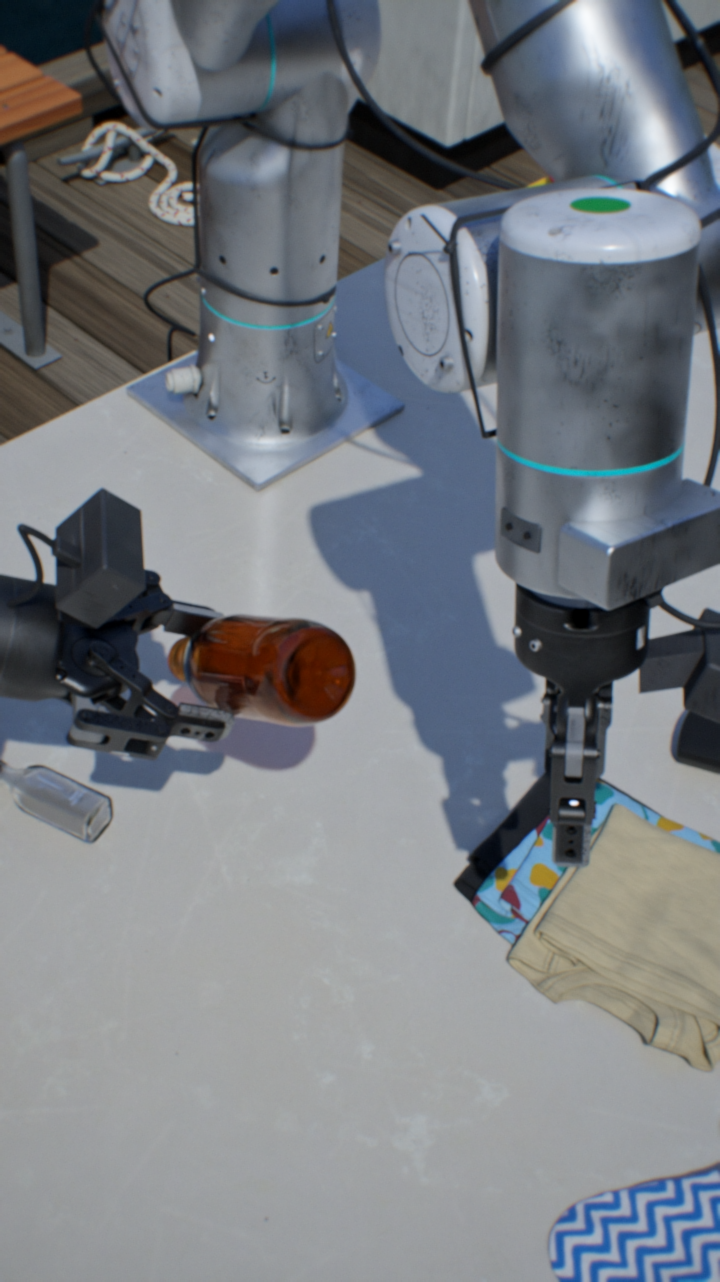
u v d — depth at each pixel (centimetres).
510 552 87.2
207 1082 109.1
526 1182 105.6
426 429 158.7
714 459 93.1
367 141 350.0
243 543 145.9
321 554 145.5
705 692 89.4
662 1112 109.7
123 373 292.9
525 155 354.9
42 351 293.4
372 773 128.5
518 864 121.3
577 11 89.9
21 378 290.1
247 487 151.2
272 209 138.2
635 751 131.7
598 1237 102.8
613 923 117.5
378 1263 101.3
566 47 90.1
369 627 139.6
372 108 100.9
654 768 130.6
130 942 116.3
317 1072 110.1
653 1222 103.5
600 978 115.5
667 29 92.5
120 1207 102.8
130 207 330.9
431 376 90.3
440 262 86.2
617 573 82.0
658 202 80.9
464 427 159.3
